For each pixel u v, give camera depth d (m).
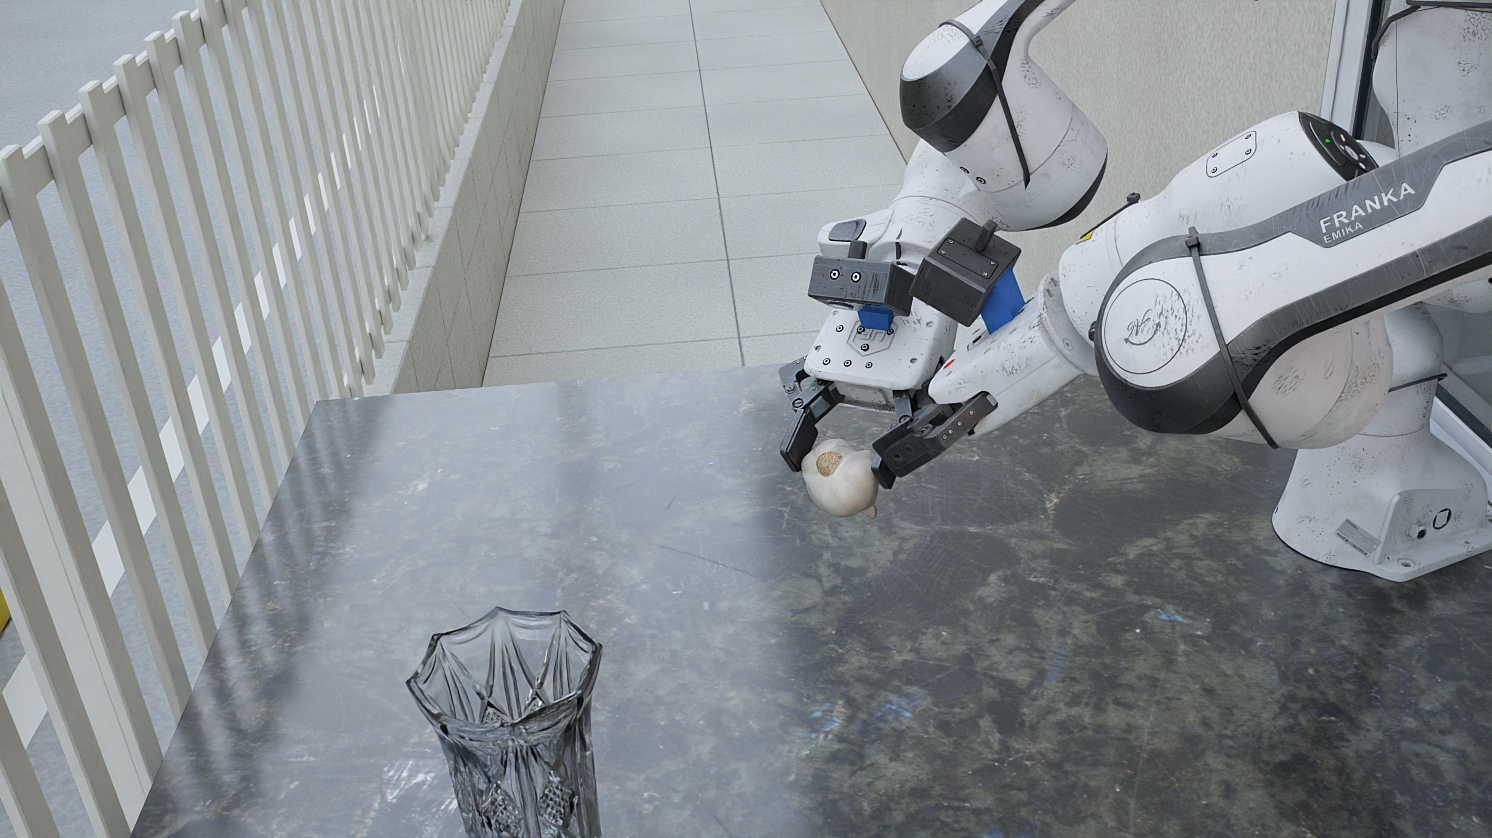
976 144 1.039
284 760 1.196
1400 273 0.619
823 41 6.911
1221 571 1.363
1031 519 1.461
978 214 1.113
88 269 1.408
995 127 1.028
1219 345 0.666
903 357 1.051
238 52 1.959
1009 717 1.196
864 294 1.020
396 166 2.967
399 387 2.764
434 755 1.192
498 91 4.707
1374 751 1.136
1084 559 1.393
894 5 5.219
